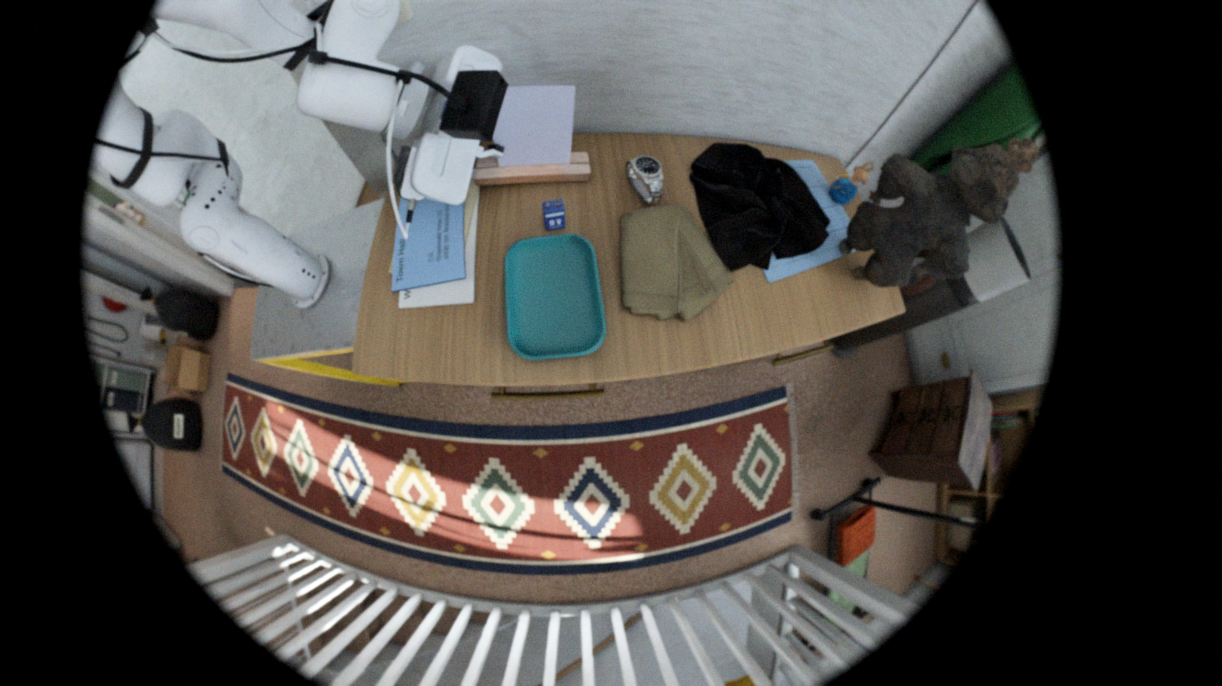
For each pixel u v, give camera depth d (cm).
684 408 100.0
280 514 65.8
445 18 27.4
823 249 38.3
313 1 18.5
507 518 81.5
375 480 83.5
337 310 43.2
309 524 67.5
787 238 38.9
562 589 67.4
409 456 90.0
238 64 45.9
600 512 83.0
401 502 80.6
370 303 35.3
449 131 24.5
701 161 44.6
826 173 46.4
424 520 78.2
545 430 97.3
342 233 50.1
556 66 37.0
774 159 42.9
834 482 76.9
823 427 89.9
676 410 99.8
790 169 42.1
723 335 33.5
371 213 51.9
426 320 34.5
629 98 42.9
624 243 37.1
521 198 42.0
